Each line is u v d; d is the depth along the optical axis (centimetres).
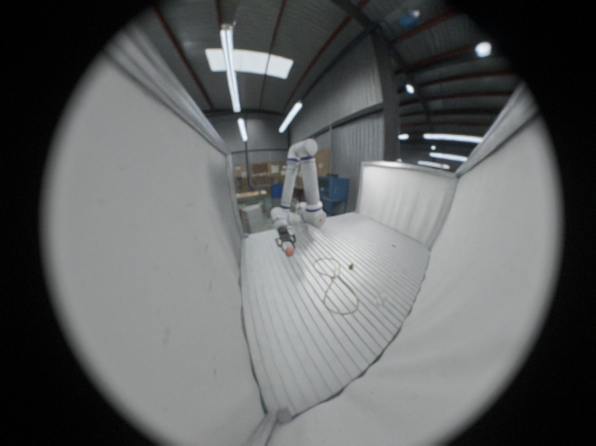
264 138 545.4
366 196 154.8
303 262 79.2
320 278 64.4
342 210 339.7
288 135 585.8
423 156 505.8
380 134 157.9
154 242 9.2
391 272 60.4
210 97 235.5
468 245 12.3
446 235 40.1
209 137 30.9
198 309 15.1
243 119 438.9
